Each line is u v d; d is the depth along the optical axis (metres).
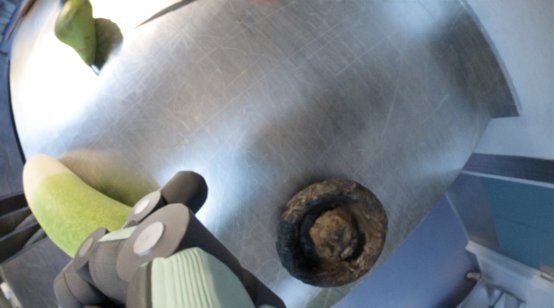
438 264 1.287
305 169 0.215
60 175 0.141
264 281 0.215
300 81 0.210
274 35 0.205
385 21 0.218
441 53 0.229
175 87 0.197
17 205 0.635
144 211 0.089
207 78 0.200
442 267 1.296
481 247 1.171
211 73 0.200
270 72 0.207
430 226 1.253
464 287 1.364
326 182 0.180
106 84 0.187
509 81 0.180
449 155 0.235
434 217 1.253
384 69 0.220
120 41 0.186
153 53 0.192
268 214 0.213
